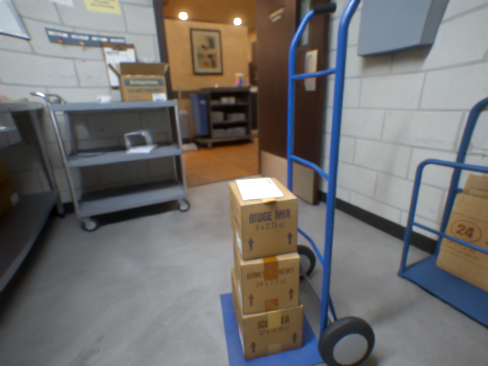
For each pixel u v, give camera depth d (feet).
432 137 4.668
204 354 3.250
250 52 26.978
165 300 4.118
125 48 6.853
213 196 8.181
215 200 7.866
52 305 4.163
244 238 2.748
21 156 6.596
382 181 5.688
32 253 5.553
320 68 6.182
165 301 4.098
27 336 3.746
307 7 6.824
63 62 6.480
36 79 6.360
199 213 7.044
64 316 3.940
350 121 6.180
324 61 6.136
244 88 15.146
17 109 4.785
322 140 7.100
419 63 4.678
